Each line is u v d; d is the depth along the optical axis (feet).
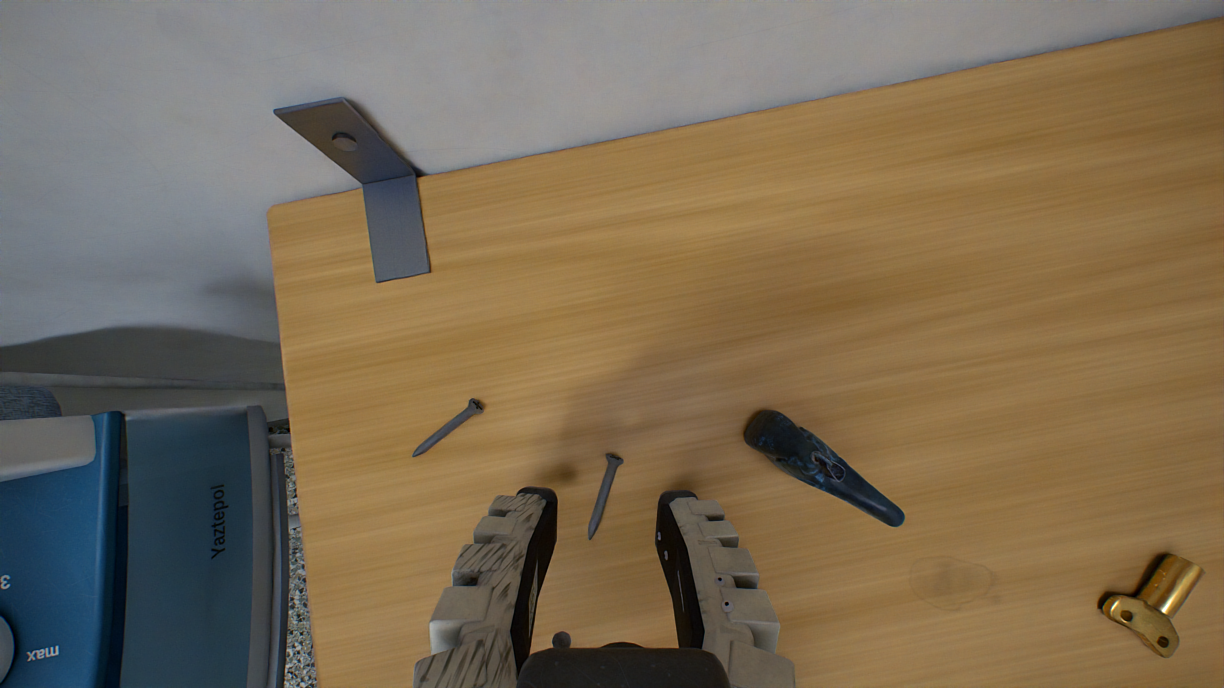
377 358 0.556
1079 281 0.552
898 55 0.550
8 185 0.480
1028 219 0.561
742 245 0.564
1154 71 0.580
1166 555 0.507
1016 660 0.505
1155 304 0.547
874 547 0.521
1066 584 0.513
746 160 0.577
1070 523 0.520
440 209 0.577
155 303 0.847
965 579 0.516
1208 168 0.564
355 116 0.458
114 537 0.520
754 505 0.529
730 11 0.434
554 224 0.572
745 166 0.576
